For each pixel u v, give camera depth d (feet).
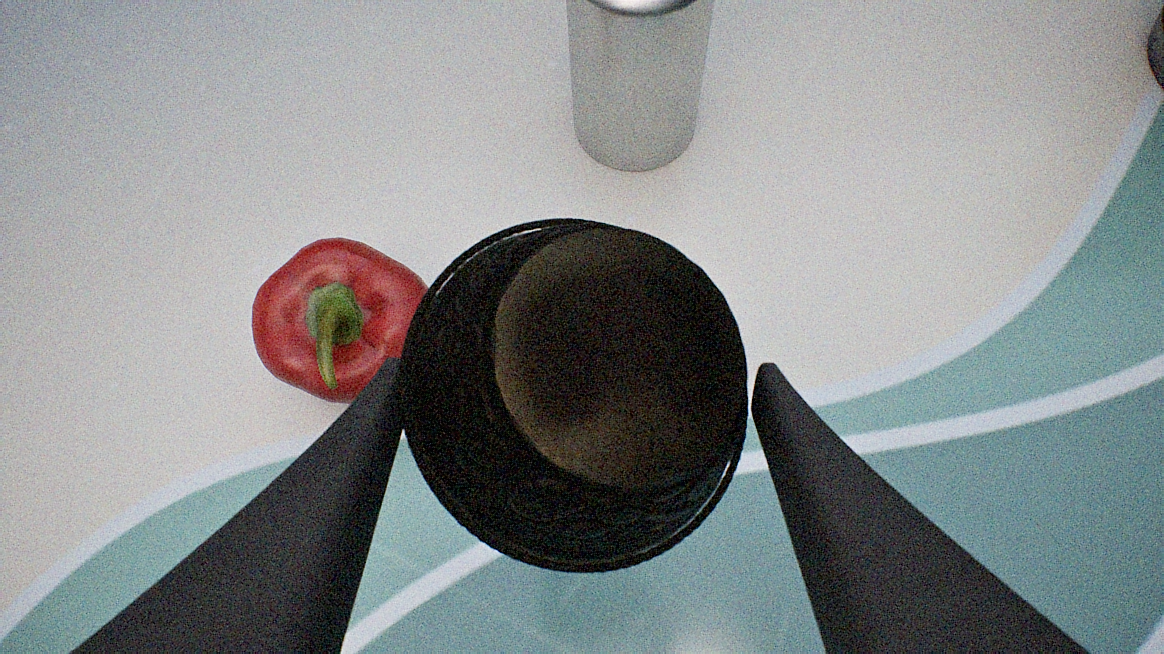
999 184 1.487
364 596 1.210
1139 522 1.223
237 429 1.329
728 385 0.429
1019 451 1.274
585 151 1.548
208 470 1.301
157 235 1.495
